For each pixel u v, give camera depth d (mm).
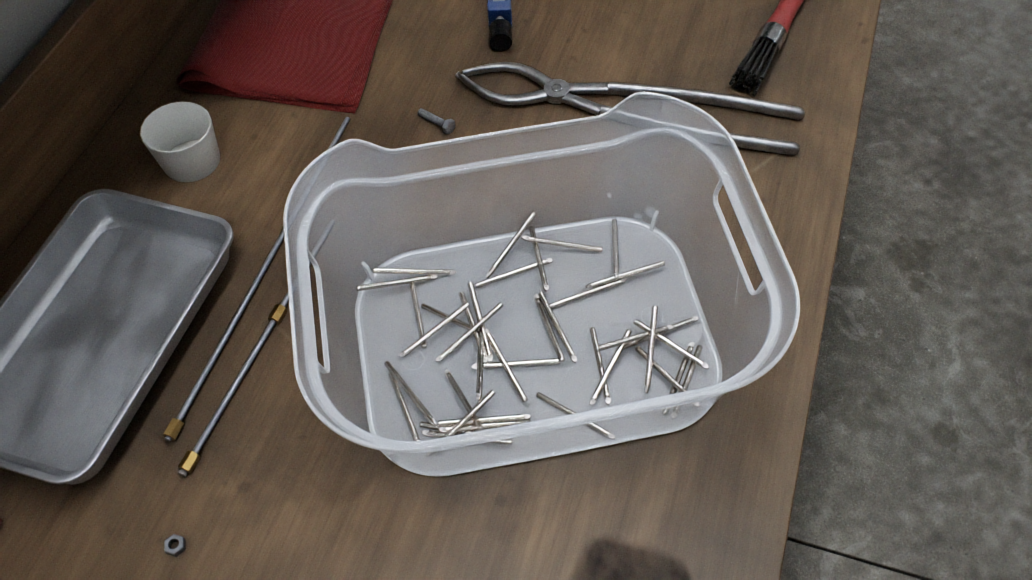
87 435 714
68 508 695
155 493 699
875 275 1875
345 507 689
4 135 794
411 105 914
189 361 761
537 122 897
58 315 775
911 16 2290
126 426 713
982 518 1597
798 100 903
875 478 1640
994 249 1902
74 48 847
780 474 694
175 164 843
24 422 722
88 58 867
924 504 1612
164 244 813
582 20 975
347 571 663
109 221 826
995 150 2046
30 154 827
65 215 797
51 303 782
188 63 923
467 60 947
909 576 1546
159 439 724
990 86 2152
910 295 1847
